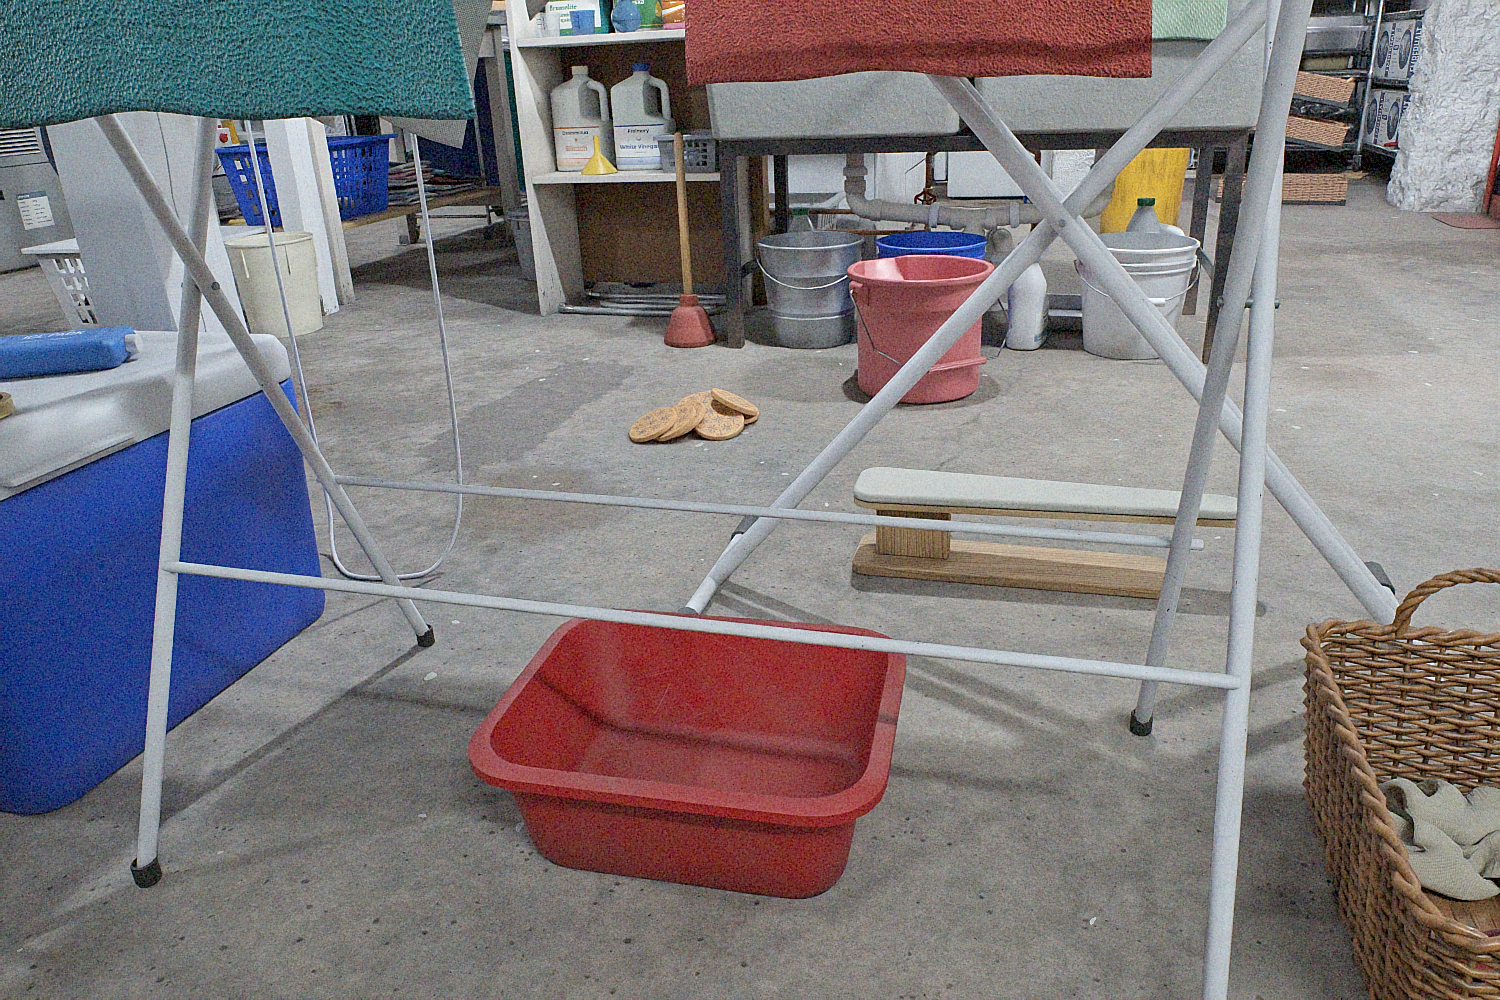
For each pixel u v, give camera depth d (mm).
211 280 916
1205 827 932
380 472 1886
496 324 2989
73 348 1127
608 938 843
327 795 1028
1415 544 1437
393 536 1615
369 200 3782
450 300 3351
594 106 3001
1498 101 4041
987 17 846
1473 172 4161
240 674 1238
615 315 3031
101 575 1030
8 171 4331
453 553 1548
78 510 995
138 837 916
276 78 570
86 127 1340
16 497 933
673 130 2952
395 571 1498
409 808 1005
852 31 876
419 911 878
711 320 2916
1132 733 1067
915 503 1368
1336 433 1863
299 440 1048
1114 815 953
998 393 2170
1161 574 1355
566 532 1602
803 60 897
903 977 794
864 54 881
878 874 897
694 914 863
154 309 1421
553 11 2852
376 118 7766
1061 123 2192
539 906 879
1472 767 932
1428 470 1684
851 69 889
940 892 874
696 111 2979
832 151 2363
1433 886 822
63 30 593
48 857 957
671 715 1093
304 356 2735
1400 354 2320
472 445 2003
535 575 1468
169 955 841
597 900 882
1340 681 941
